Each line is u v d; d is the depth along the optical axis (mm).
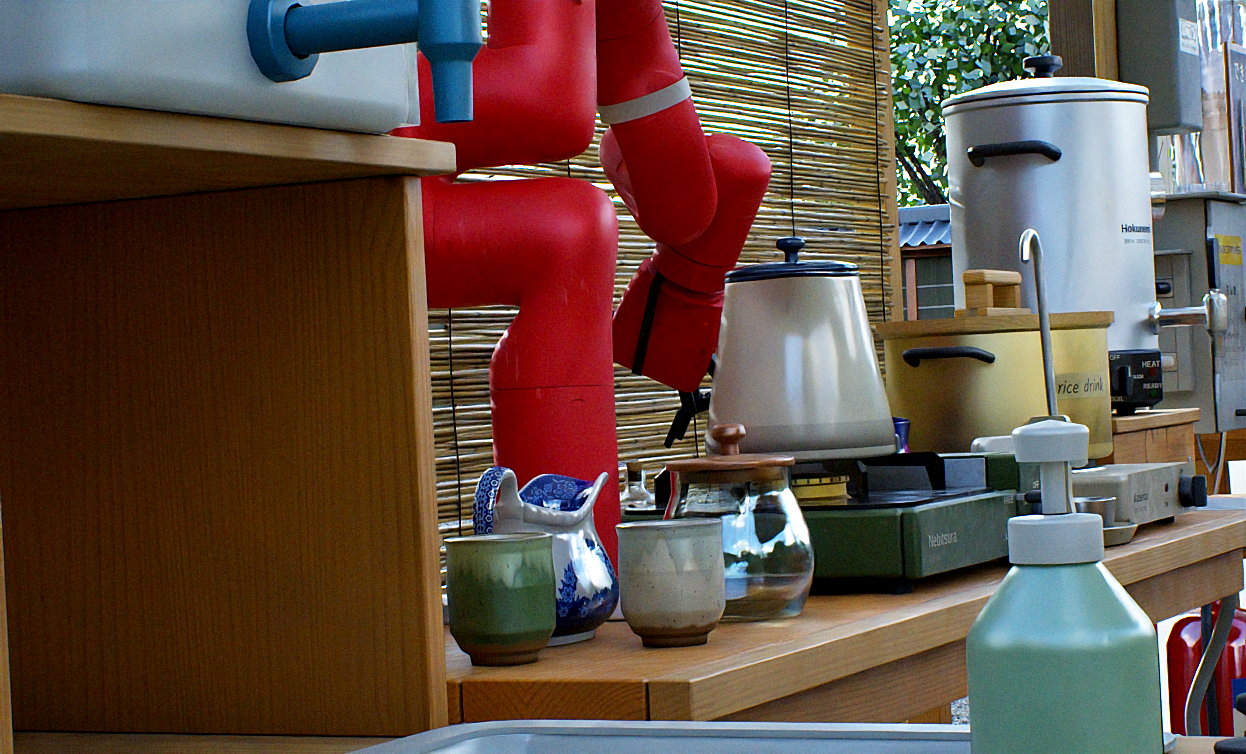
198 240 1592
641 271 2532
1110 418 2732
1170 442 3167
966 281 2697
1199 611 3782
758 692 1664
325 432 1556
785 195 3144
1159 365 3069
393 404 1535
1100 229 3053
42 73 1232
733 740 1440
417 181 1542
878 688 1952
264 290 1572
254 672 1581
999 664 985
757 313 2192
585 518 1842
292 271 1564
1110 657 976
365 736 1550
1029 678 978
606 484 2055
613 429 2069
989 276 2702
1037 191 3051
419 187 1544
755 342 2189
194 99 1295
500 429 2058
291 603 1569
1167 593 2652
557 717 1618
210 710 1595
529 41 2065
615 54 2322
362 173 1516
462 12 1294
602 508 2050
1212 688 3713
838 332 2188
